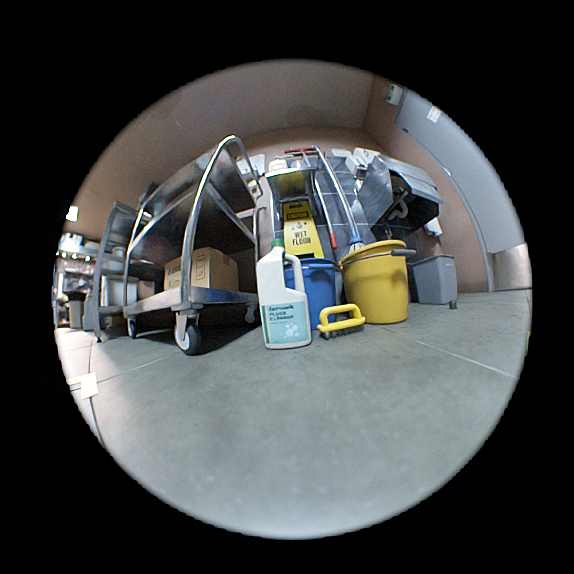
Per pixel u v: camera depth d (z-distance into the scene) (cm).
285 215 66.6
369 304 34.0
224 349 27.4
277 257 26.2
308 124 67.4
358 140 62.3
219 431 5.7
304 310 26.4
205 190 21.5
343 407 8.2
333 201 65.6
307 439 5.5
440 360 8.0
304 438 5.6
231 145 82.4
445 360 7.4
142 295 92.0
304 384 12.9
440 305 32.8
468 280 33.9
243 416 7.9
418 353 11.9
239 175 39.9
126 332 40.8
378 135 47.5
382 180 35.0
